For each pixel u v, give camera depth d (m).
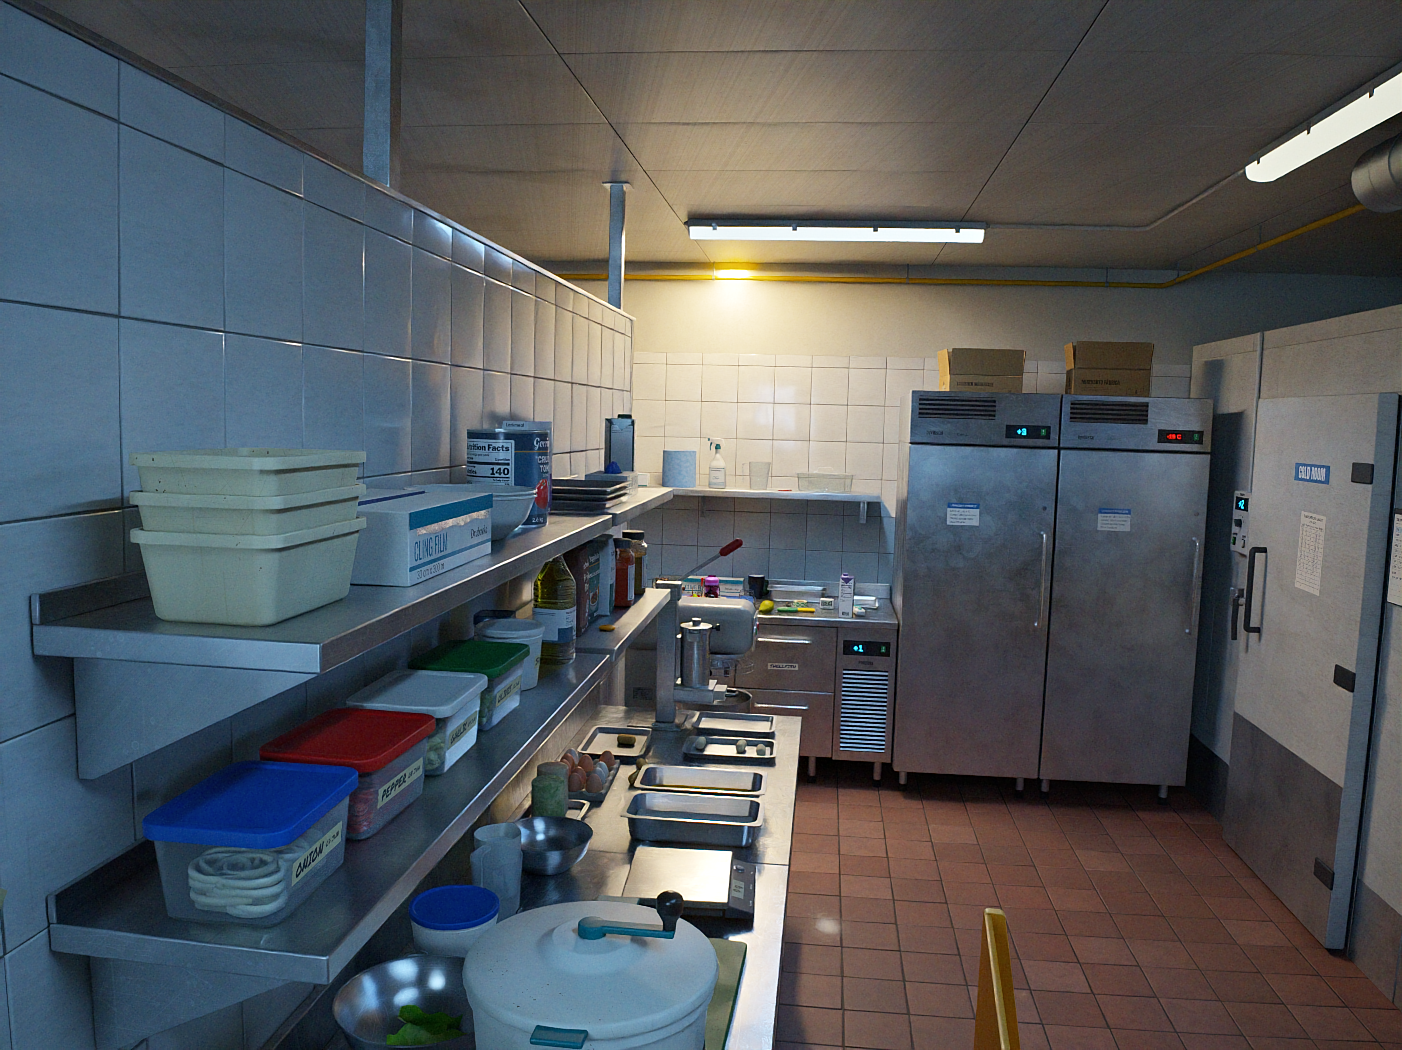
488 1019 1.220
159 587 1.008
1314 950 3.703
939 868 4.401
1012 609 5.063
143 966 1.065
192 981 1.060
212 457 0.976
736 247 5.339
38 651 0.984
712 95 2.815
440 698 1.507
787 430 5.909
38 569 0.994
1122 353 5.175
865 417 5.851
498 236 5.175
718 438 5.784
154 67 1.122
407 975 1.689
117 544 1.111
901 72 2.578
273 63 2.603
